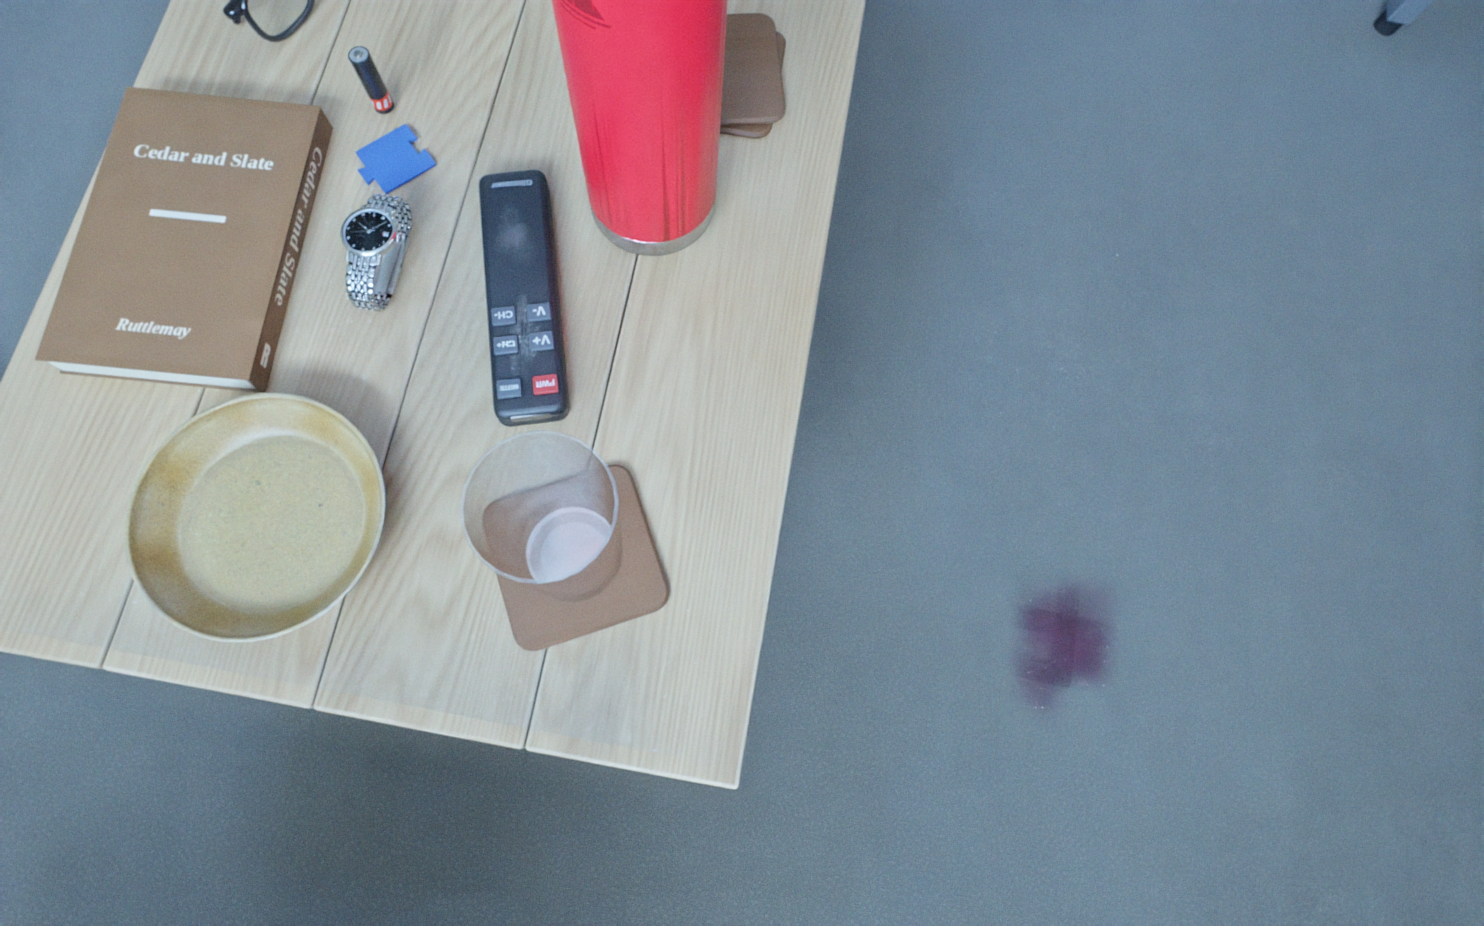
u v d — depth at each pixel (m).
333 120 0.580
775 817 0.863
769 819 0.862
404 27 0.604
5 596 0.487
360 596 0.494
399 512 0.509
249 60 0.591
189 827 0.839
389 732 0.870
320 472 0.508
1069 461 0.978
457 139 0.580
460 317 0.544
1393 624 0.941
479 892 0.833
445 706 0.480
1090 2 1.161
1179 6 1.165
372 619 0.491
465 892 0.833
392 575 0.498
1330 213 1.084
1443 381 1.025
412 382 0.531
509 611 0.489
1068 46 1.140
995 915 0.845
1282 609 0.941
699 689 0.487
